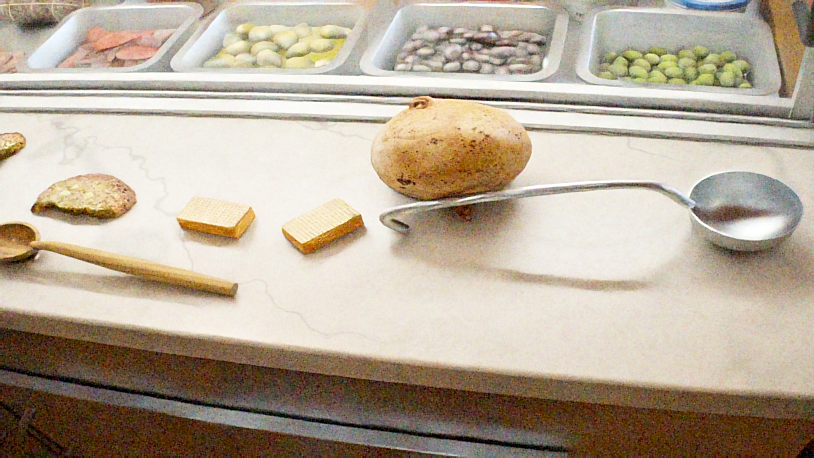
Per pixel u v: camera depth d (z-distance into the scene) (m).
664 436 0.643
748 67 0.772
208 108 0.714
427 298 0.540
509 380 0.499
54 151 0.708
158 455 0.920
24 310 0.569
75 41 0.927
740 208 0.560
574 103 0.666
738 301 0.509
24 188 0.674
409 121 0.546
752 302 0.507
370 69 0.753
